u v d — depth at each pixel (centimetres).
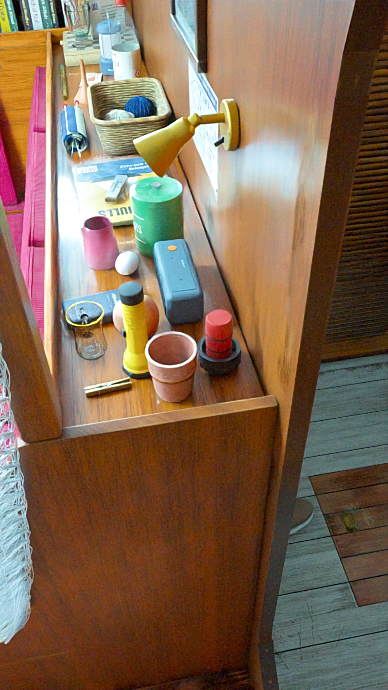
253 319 88.9
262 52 64.9
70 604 111.5
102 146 148.2
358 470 199.2
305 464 201.5
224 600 123.1
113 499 89.2
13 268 58.9
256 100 70.1
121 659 136.1
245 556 110.6
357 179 176.6
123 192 130.6
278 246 69.7
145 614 120.9
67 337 98.7
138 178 135.1
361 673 153.5
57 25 215.7
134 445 80.9
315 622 163.3
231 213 93.7
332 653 157.3
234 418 80.6
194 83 109.6
